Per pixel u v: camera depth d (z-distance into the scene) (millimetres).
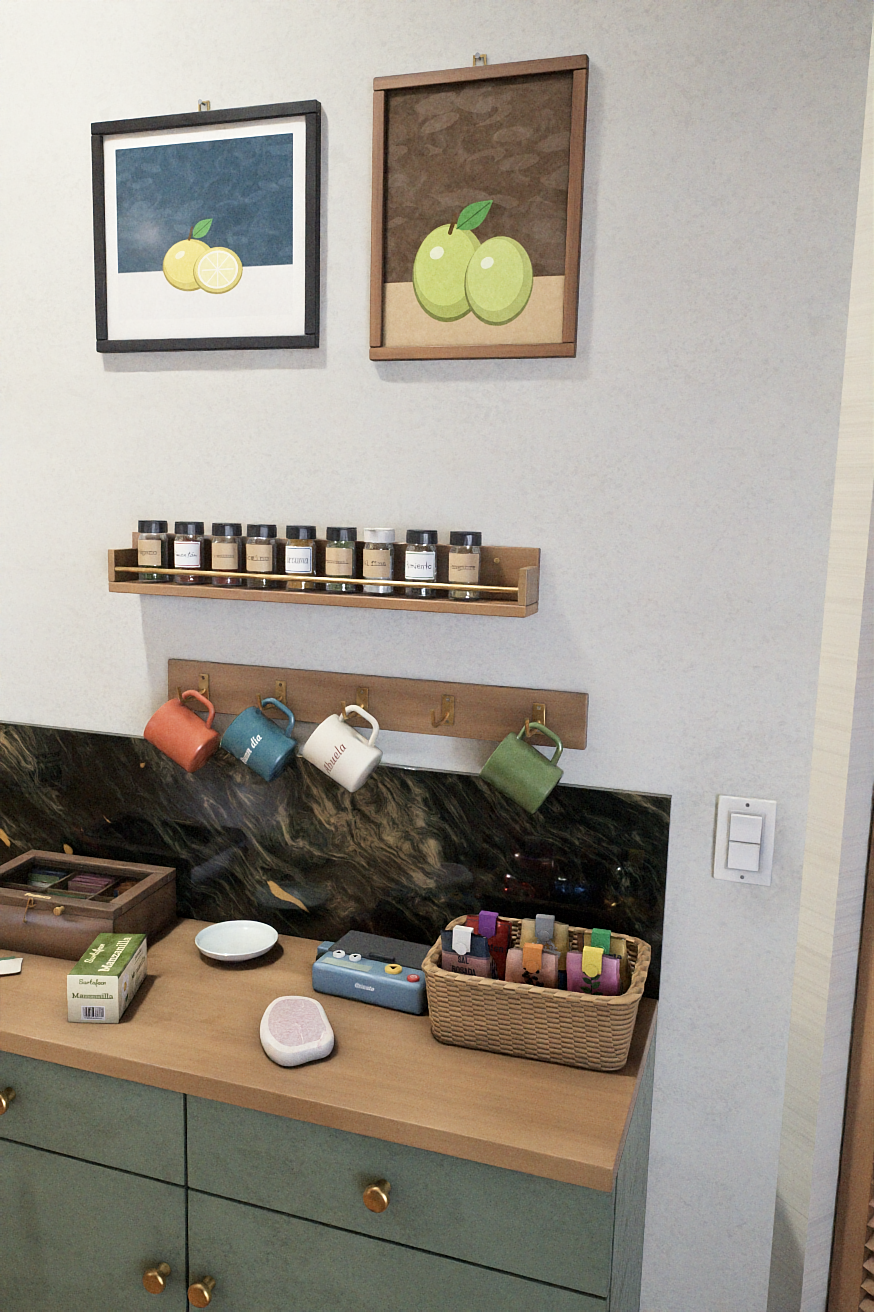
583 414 1410
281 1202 1258
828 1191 1438
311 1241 1252
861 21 1242
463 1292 1193
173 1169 1304
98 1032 1338
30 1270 1406
